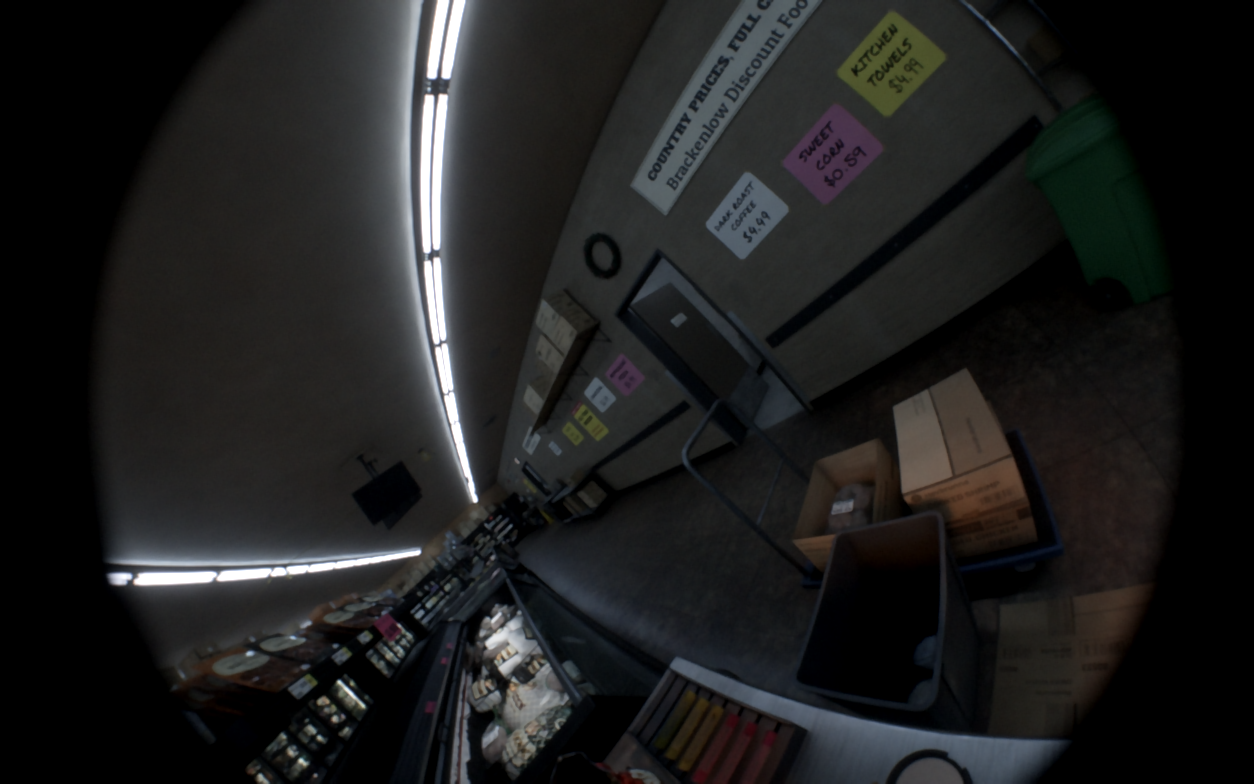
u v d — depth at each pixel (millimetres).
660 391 3637
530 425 6865
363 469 3202
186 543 921
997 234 1024
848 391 2248
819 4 847
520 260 2976
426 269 1936
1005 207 915
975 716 283
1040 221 795
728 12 1130
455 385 3942
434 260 1972
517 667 1164
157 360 507
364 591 8055
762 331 2463
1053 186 458
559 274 3511
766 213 1902
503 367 4885
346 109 737
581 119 1907
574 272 3350
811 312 2098
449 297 2521
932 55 709
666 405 3714
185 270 504
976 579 570
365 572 6548
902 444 738
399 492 2971
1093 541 282
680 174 2063
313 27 355
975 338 1265
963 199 1060
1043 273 905
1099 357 465
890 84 959
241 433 1245
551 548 6664
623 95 1867
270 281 977
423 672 979
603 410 4612
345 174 981
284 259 984
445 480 7060
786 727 197
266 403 1368
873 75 981
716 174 1929
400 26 599
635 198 2410
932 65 746
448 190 1623
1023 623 346
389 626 844
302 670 330
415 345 2599
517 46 1063
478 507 14171
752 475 2562
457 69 974
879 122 1135
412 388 3074
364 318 1816
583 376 4419
